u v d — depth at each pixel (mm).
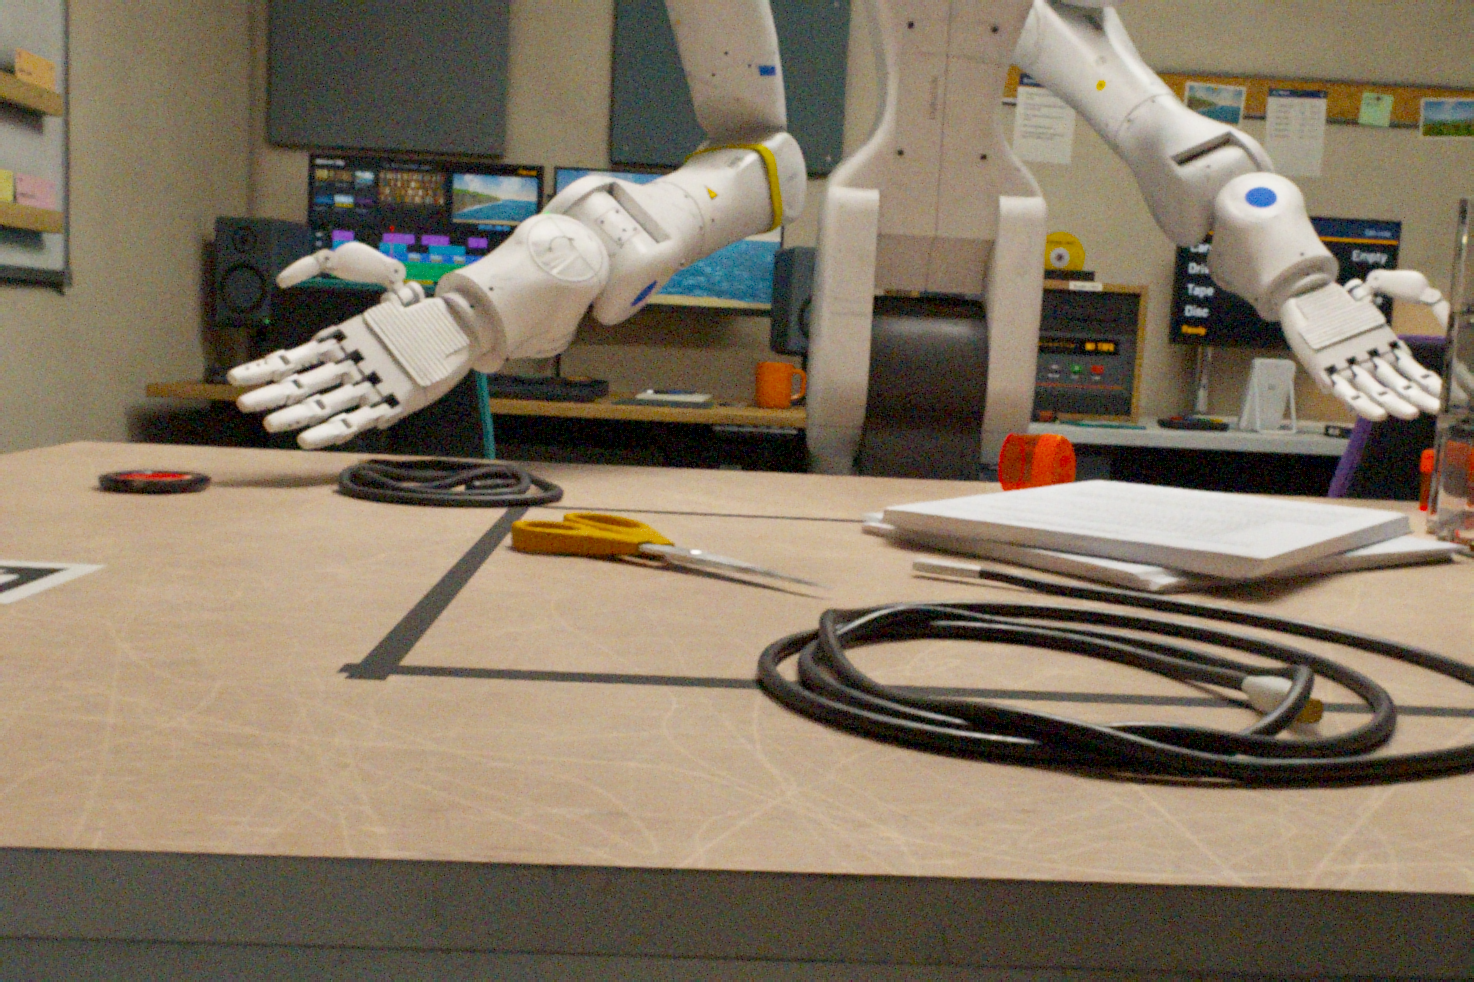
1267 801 354
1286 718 396
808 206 3422
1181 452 3430
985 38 1197
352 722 383
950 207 1230
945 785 353
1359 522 817
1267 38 3412
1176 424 2872
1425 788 372
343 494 881
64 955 297
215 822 302
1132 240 3457
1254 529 756
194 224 3009
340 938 289
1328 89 3419
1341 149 3449
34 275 2257
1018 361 1237
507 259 1009
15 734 357
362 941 289
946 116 1212
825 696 430
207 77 3047
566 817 316
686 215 1169
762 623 545
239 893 287
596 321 3436
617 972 302
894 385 1238
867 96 3396
